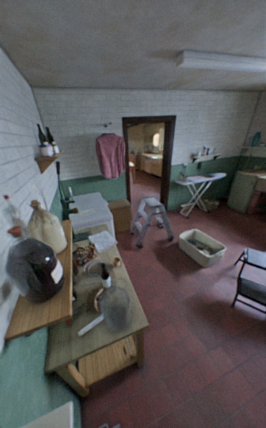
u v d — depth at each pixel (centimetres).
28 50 111.4
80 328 79.7
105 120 224.1
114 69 152.4
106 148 223.3
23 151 104.0
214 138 303.8
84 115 212.4
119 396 105.3
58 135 213.4
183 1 80.2
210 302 159.0
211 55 135.3
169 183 318.6
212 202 359.9
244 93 278.8
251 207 306.8
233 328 136.8
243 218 304.0
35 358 61.7
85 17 85.6
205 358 120.0
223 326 138.7
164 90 231.5
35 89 183.3
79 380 91.8
